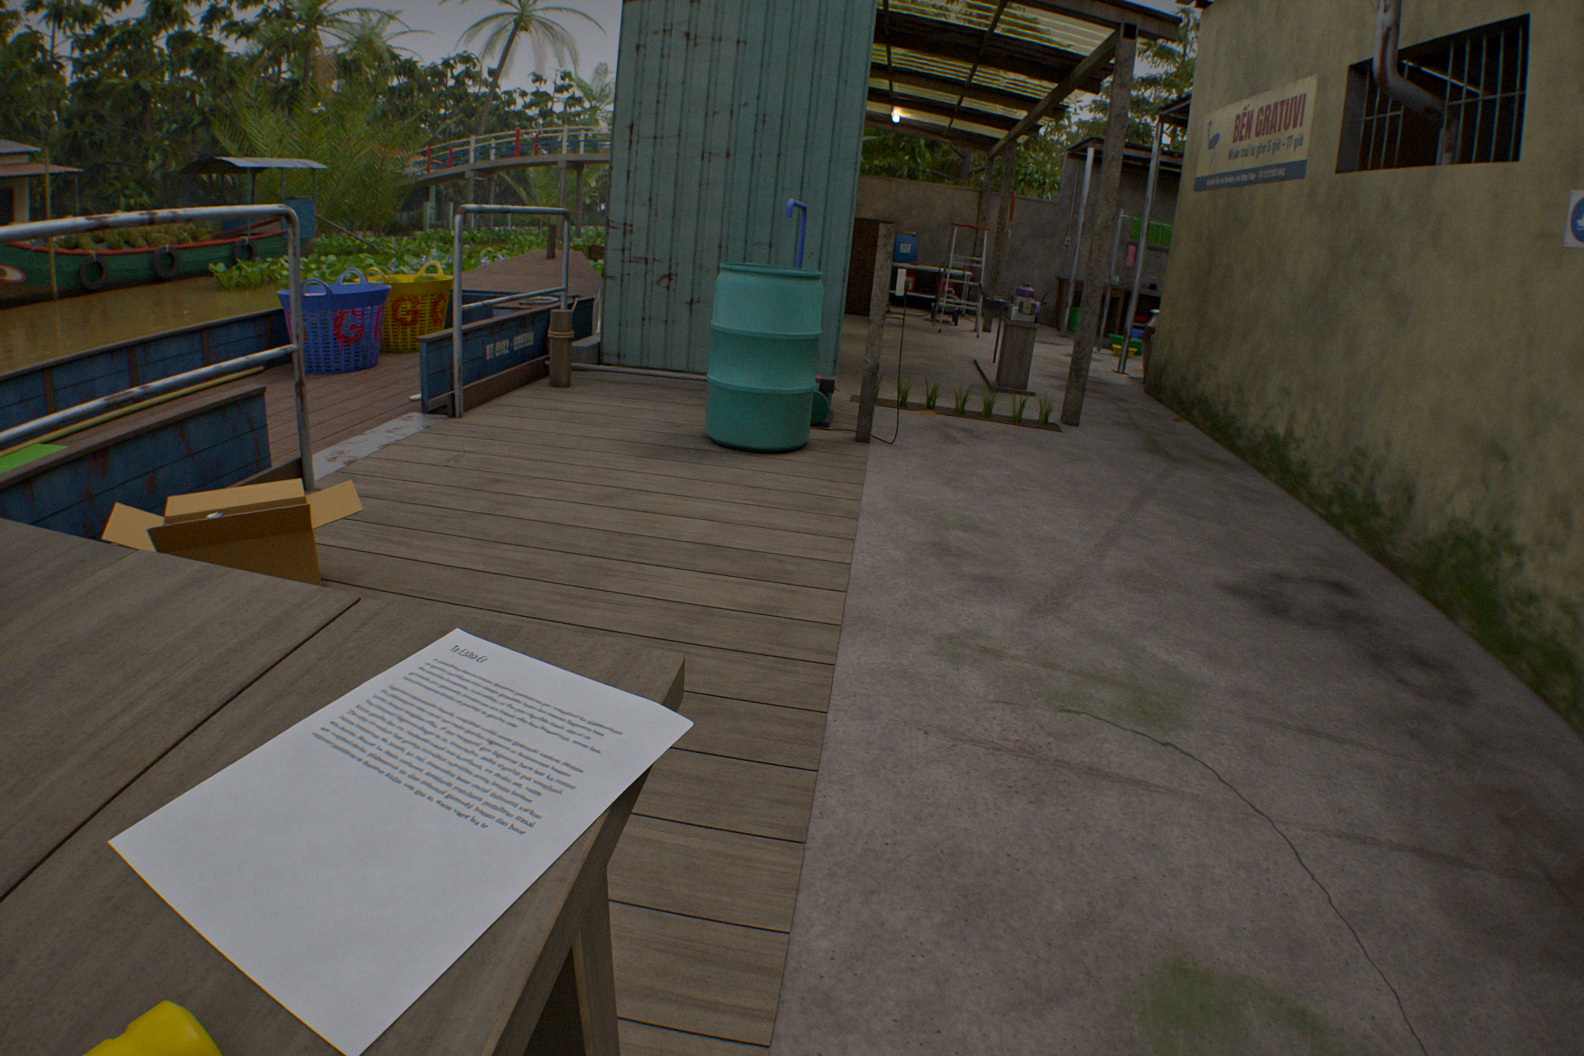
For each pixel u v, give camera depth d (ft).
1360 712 5.932
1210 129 16.976
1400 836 4.420
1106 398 19.249
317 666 1.179
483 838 0.897
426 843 0.872
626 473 9.776
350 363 14.116
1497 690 6.427
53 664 1.027
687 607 6.657
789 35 13.370
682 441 11.347
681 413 12.903
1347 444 10.865
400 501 8.212
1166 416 18.057
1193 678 6.314
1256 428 14.159
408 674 1.196
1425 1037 2.928
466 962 0.729
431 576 6.652
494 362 13.600
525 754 1.059
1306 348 12.336
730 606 6.755
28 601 1.188
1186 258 18.540
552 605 6.427
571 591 6.697
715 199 14.665
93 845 0.732
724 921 3.640
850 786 4.728
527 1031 0.736
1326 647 7.075
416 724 1.082
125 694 1.006
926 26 17.326
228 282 31.057
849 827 4.384
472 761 1.027
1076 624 7.093
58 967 0.568
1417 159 17.412
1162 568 8.633
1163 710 5.809
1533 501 6.742
